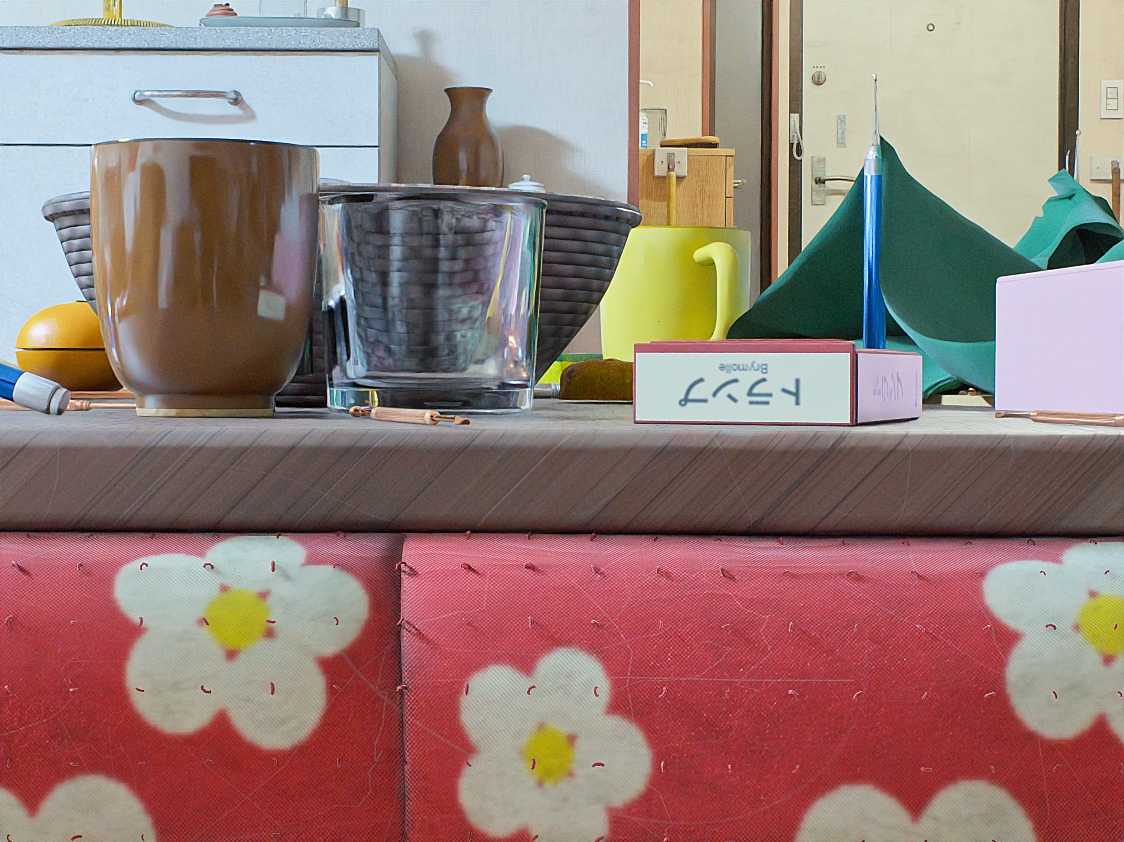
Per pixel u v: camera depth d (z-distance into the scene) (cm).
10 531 52.7
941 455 52.3
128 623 50.3
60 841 49.6
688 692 49.9
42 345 106.2
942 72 690.2
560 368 118.5
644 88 682.6
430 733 50.1
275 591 50.8
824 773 49.6
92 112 296.7
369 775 50.1
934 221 96.7
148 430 52.6
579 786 49.8
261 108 296.8
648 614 50.4
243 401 64.7
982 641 50.2
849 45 689.9
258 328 63.8
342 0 318.8
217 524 52.4
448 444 52.3
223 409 64.4
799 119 682.9
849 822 49.4
